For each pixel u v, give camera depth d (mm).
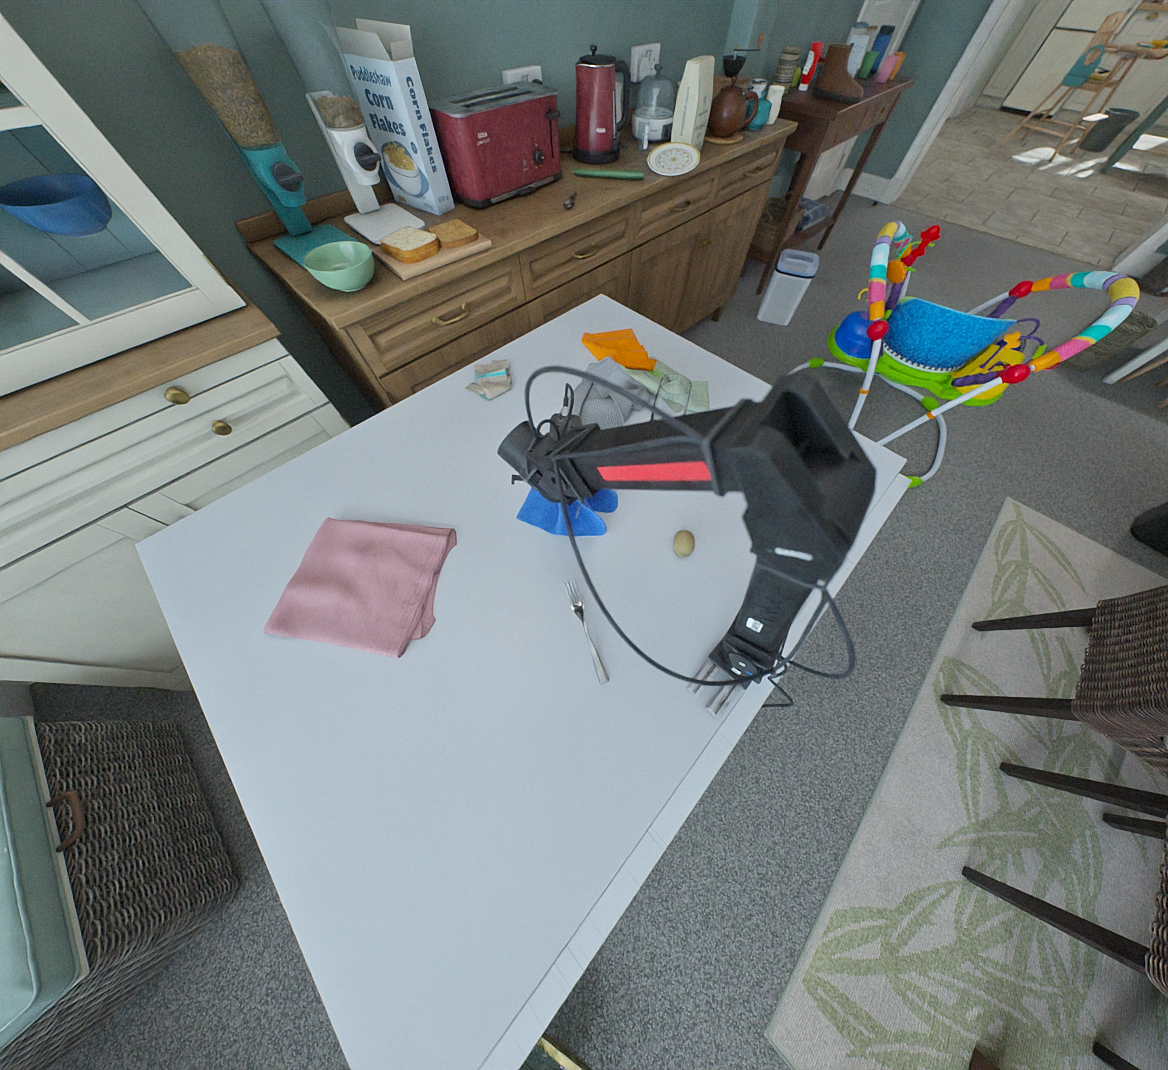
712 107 1338
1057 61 4487
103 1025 845
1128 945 713
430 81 1018
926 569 1463
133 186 597
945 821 1052
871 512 707
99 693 1198
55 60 652
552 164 1121
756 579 310
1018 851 1020
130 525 804
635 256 1360
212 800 1059
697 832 1035
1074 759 1133
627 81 1179
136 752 969
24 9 610
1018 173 3784
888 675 1256
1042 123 4737
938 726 1175
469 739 503
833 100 1810
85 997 694
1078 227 3130
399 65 803
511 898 423
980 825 1048
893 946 922
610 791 475
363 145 825
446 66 1022
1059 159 4023
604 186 1161
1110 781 1105
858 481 227
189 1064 818
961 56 2631
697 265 1703
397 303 848
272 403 859
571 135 1355
